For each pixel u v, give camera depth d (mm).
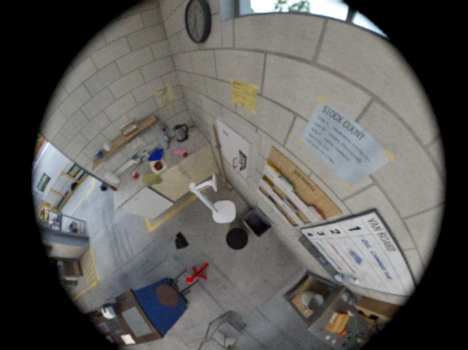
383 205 251
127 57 504
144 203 1454
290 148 540
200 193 1092
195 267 1559
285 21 155
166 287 915
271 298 1315
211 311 1209
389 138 165
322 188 504
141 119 1128
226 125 719
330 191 468
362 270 426
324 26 107
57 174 1354
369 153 239
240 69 433
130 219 1874
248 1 188
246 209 2022
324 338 408
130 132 1017
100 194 2114
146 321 515
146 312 598
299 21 133
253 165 902
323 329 473
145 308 632
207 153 1713
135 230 1779
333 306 600
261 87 433
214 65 526
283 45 229
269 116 518
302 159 516
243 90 520
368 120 196
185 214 1975
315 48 176
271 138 611
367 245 355
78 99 387
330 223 545
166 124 1444
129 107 912
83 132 623
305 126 398
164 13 311
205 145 1539
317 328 502
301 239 883
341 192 413
